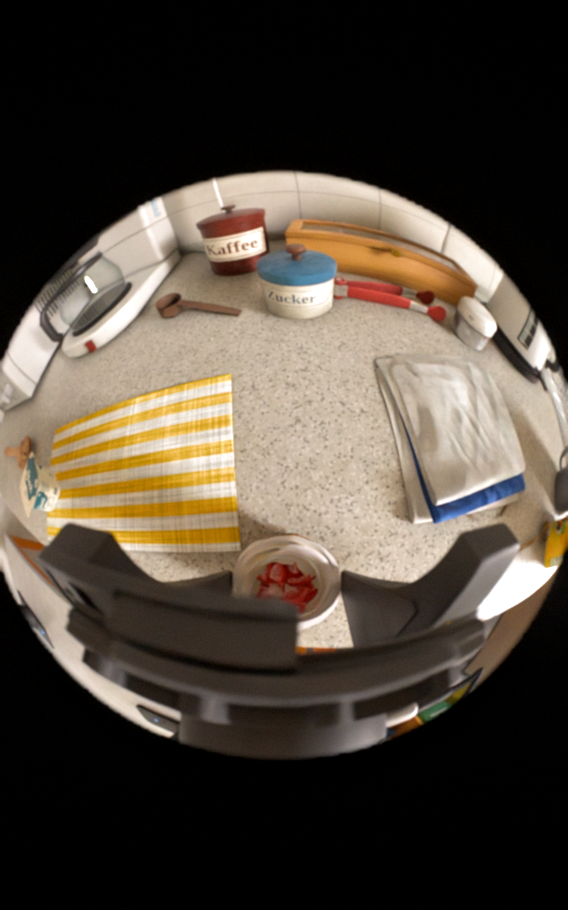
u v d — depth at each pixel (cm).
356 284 23.2
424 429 18.6
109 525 19.3
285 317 24.1
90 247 9.9
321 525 18.3
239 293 26.6
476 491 16.3
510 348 19.9
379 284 22.7
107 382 24.5
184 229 27.1
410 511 17.8
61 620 17.9
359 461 19.3
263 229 21.3
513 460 16.1
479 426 17.9
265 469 19.8
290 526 18.4
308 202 21.0
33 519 20.5
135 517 19.3
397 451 19.3
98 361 26.2
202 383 22.4
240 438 20.6
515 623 33.6
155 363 24.2
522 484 15.8
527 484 16.8
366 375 21.5
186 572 17.9
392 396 20.6
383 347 22.4
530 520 15.5
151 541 18.6
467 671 41.3
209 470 19.9
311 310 22.8
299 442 20.1
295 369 22.1
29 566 20.7
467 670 42.1
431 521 17.5
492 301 18.5
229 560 18.0
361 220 23.5
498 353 21.9
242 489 19.5
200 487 19.6
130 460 20.8
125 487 20.2
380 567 16.9
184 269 31.4
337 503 18.6
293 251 17.0
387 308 24.2
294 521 18.5
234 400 21.7
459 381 19.4
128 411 22.5
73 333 24.5
